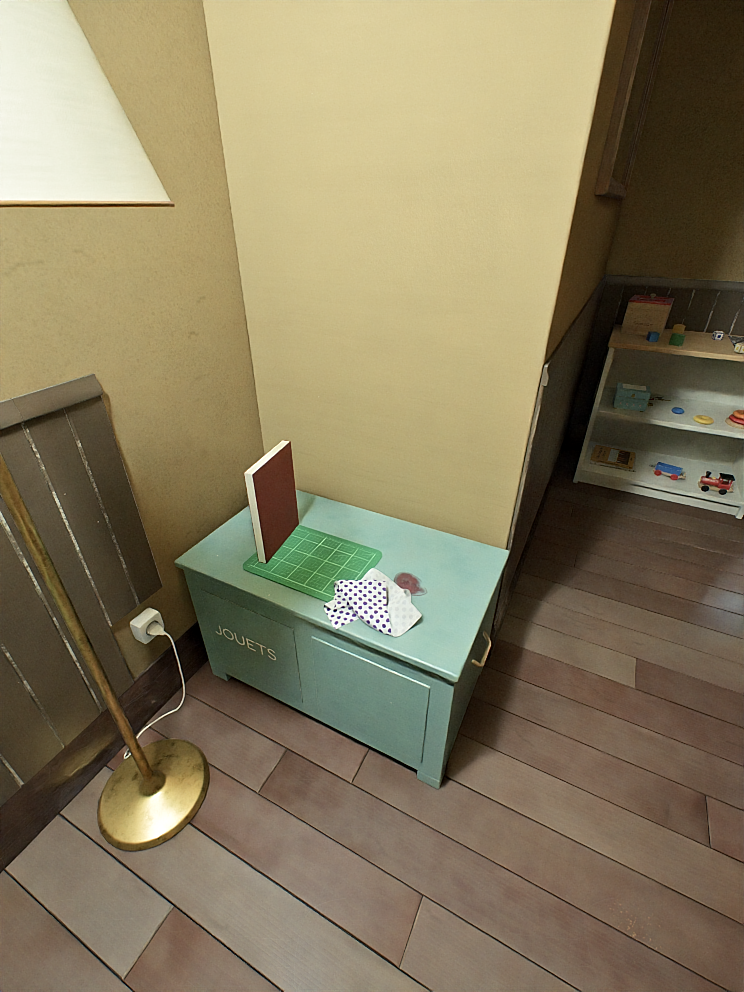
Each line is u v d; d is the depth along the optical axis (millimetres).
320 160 987
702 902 967
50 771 1055
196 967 883
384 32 833
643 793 1146
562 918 945
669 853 1040
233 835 1068
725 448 2381
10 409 807
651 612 1655
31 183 392
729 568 1856
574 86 754
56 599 784
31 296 804
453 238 942
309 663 1142
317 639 1070
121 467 1032
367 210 992
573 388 2106
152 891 981
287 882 994
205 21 961
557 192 829
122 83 851
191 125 993
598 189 1034
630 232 2161
